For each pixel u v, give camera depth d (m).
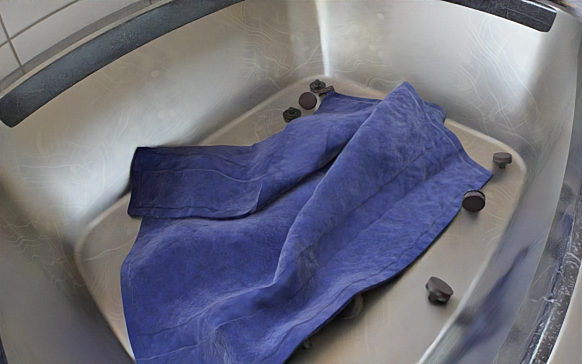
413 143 0.342
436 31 0.349
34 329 0.136
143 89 0.350
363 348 0.232
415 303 0.251
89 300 0.273
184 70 0.377
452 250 0.279
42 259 0.230
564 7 0.226
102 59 0.298
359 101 0.457
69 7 0.319
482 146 0.368
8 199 0.236
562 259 0.067
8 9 0.257
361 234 0.302
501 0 0.263
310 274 0.271
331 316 0.229
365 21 0.415
